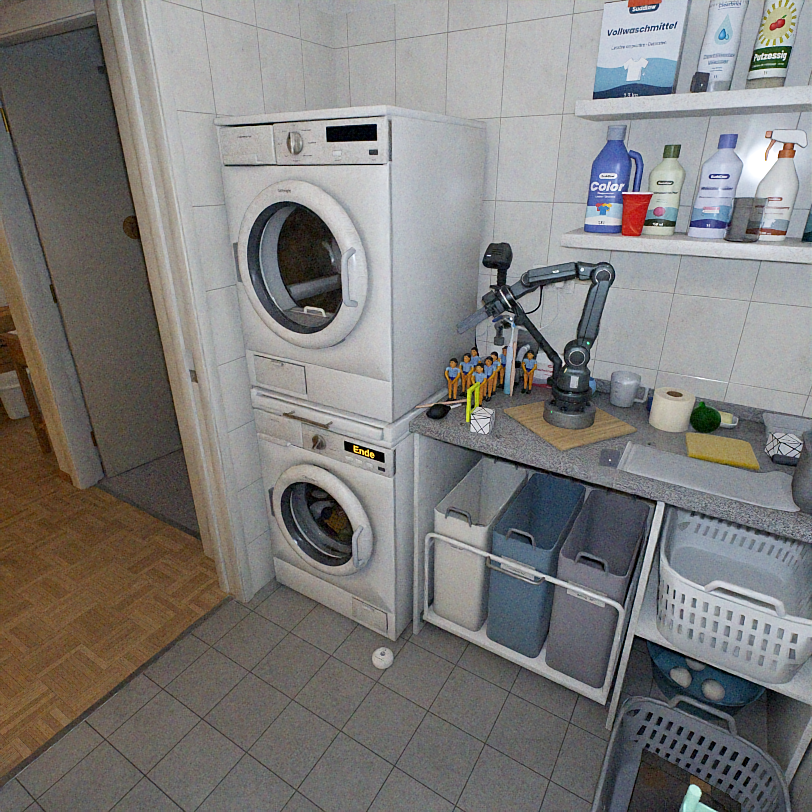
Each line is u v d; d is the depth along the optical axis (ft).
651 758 4.759
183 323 5.544
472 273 5.931
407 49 5.766
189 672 5.962
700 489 4.073
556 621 5.357
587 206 4.906
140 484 9.539
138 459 10.043
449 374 5.512
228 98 5.143
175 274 5.328
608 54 4.363
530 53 5.150
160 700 5.649
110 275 8.825
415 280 4.890
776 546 5.392
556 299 5.860
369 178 4.265
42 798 4.771
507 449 4.685
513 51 5.222
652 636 4.725
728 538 5.619
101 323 8.902
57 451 9.438
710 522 5.675
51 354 8.460
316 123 4.332
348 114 4.153
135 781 4.900
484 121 5.602
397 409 5.116
